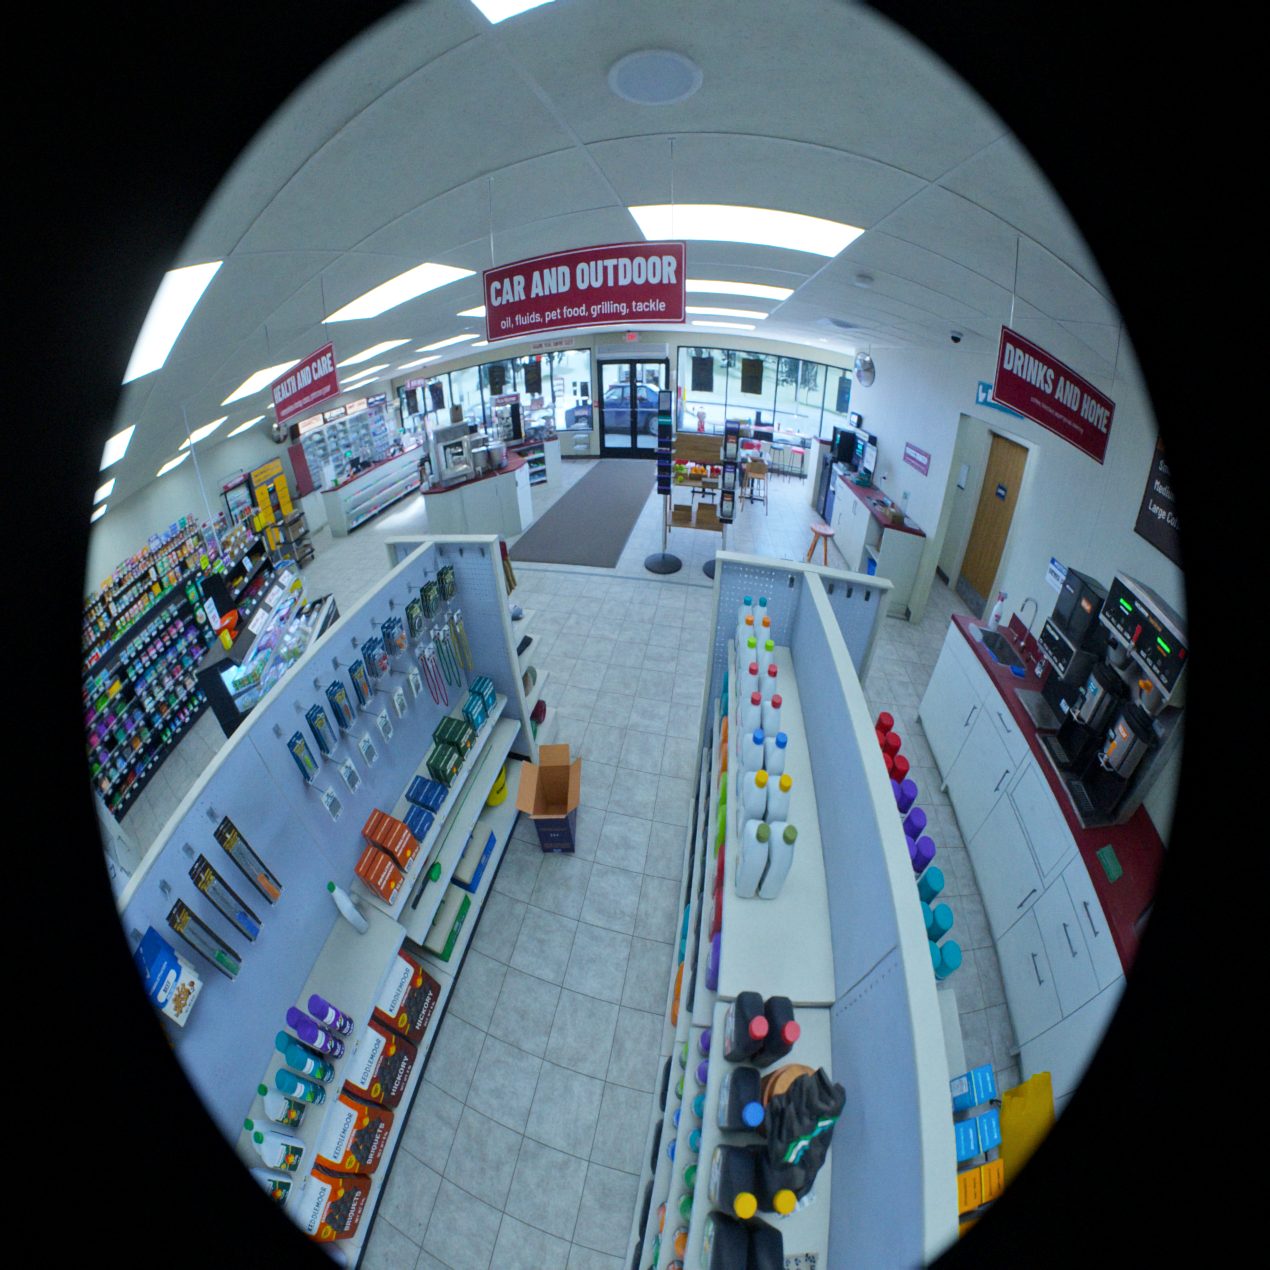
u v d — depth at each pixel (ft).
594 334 26.364
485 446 19.242
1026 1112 1.530
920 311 6.386
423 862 4.734
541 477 24.333
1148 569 2.563
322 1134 1.979
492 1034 4.626
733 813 3.498
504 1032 4.675
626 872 6.799
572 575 15.423
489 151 2.393
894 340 11.435
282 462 20.464
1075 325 2.426
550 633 12.467
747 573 5.249
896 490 14.074
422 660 5.442
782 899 2.848
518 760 8.113
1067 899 2.939
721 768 4.578
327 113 1.032
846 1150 1.377
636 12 1.023
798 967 2.427
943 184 1.835
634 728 9.456
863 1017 1.759
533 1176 3.212
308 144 1.186
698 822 5.612
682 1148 2.188
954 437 9.339
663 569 15.404
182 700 8.033
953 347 8.380
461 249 4.919
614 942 5.852
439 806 5.280
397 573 5.063
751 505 22.125
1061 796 3.503
